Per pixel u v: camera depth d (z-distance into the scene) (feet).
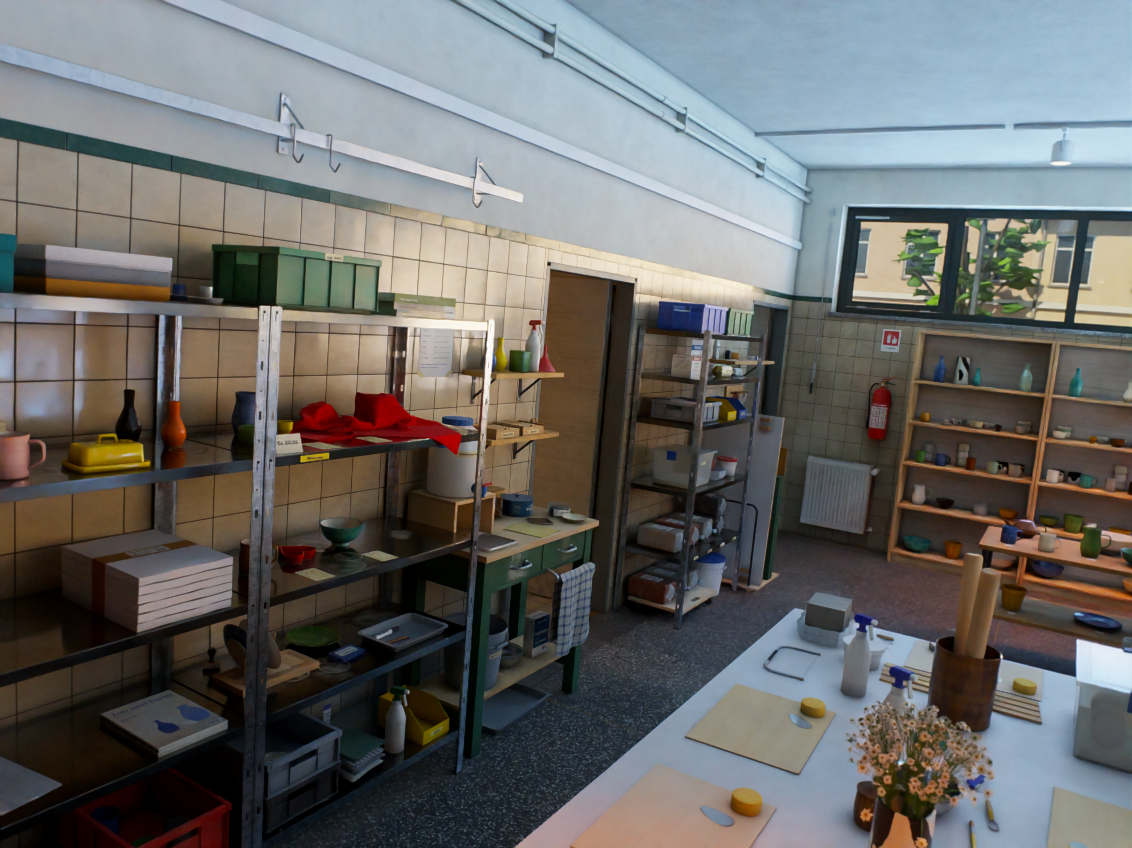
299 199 9.250
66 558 7.197
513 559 11.357
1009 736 7.401
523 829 9.685
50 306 5.738
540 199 13.188
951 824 5.943
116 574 6.802
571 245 14.126
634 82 14.839
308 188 9.320
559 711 12.707
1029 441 21.893
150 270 6.529
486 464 12.935
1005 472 21.991
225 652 9.228
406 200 10.671
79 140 7.151
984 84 15.173
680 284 18.072
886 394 23.340
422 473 11.676
